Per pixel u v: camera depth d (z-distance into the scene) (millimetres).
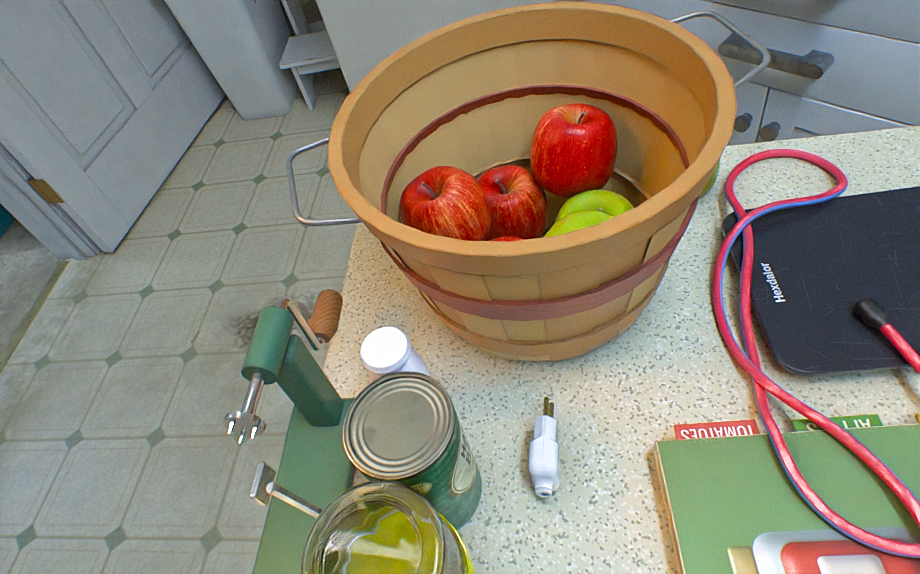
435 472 360
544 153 509
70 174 1748
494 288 387
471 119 563
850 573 350
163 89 2083
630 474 433
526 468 451
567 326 433
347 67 1628
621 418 461
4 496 1418
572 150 496
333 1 1489
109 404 1532
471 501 424
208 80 2302
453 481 384
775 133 1047
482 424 480
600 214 437
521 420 476
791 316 467
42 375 1643
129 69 1940
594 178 510
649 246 378
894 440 391
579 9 492
